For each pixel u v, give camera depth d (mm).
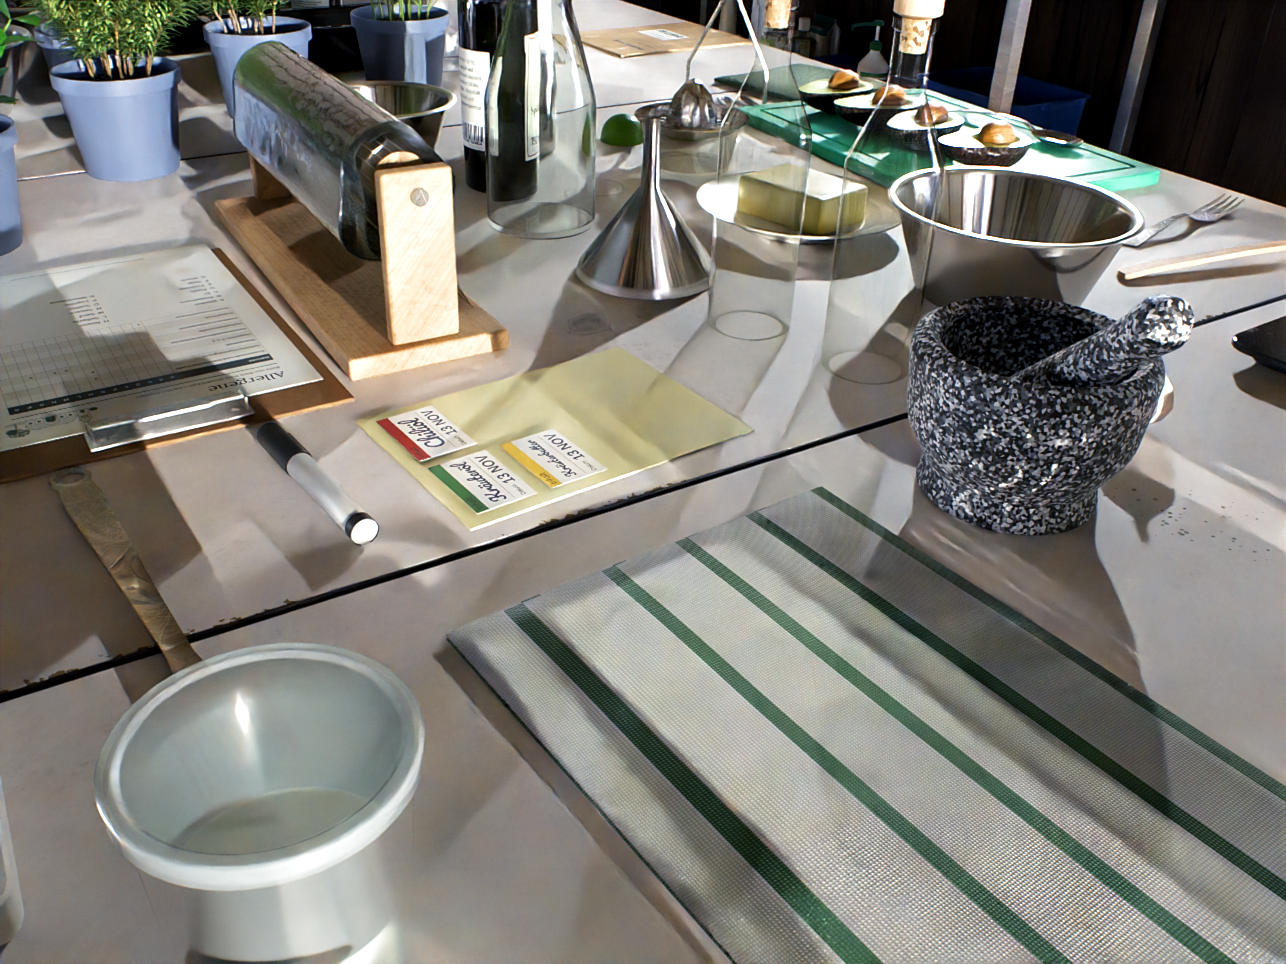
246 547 629
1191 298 983
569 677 538
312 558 622
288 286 898
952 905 437
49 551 619
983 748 507
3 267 954
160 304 891
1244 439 772
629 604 584
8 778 482
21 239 1000
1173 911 436
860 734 513
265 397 769
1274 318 952
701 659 551
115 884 439
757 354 858
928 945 421
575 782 490
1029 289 884
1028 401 603
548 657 550
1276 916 434
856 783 488
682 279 945
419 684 540
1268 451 759
